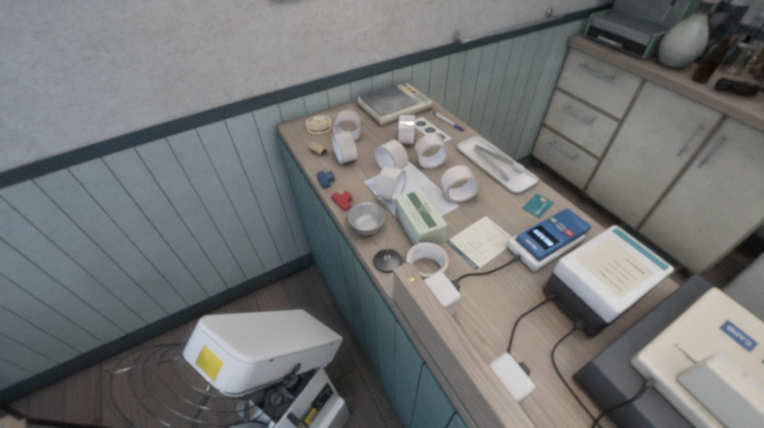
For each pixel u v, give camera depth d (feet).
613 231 2.354
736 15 4.650
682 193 5.245
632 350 1.910
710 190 4.887
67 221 3.563
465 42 4.476
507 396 1.698
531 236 2.666
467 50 4.869
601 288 2.060
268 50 3.535
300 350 2.664
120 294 4.512
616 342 1.945
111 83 3.018
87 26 2.686
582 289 2.135
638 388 1.773
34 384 4.696
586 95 6.033
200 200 4.243
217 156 3.985
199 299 5.339
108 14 2.707
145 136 3.428
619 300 2.001
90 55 2.814
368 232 2.806
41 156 3.083
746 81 4.673
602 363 1.868
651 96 5.116
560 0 5.167
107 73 2.955
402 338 2.518
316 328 3.233
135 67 3.036
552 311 2.401
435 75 4.869
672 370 1.721
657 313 2.057
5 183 3.039
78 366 4.912
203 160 3.927
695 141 4.827
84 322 4.493
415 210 2.789
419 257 2.730
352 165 3.550
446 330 1.943
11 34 2.477
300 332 2.952
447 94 5.229
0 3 2.344
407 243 2.845
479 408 1.812
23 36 2.521
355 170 3.494
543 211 3.049
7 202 3.160
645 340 1.946
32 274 3.717
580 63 5.900
